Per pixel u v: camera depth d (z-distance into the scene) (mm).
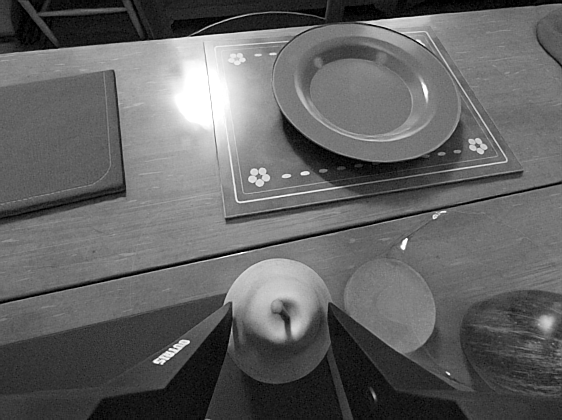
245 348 113
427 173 235
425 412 51
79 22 1395
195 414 80
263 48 289
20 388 158
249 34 304
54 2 1447
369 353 77
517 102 285
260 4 1336
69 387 159
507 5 1710
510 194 244
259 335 89
